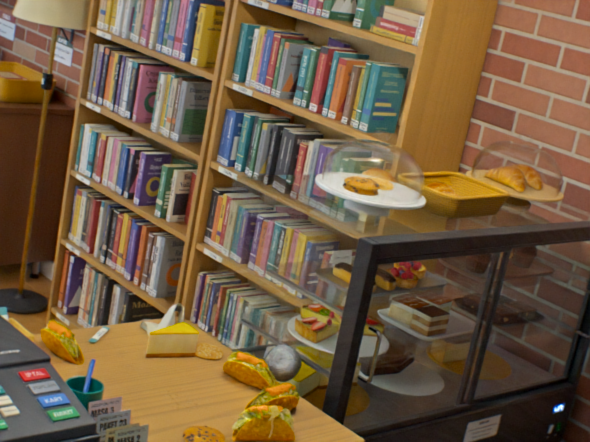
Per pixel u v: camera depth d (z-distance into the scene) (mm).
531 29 3292
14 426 1810
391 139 3406
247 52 3876
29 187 5178
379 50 3736
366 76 3417
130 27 4401
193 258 4076
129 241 4441
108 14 4470
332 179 2639
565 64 3207
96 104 4552
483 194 2883
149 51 4237
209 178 4002
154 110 4270
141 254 4362
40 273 5484
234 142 3928
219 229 3997
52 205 5294
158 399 2310
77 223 4726
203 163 4016
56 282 4836
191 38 4105
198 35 4040
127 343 2557
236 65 3891
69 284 4772
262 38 3789
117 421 2026
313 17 3555
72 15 4584
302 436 2275
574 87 3189
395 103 3478
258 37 3805
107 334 2584
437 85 3310
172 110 4180
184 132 4178
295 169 3676
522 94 3323
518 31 3330
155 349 2500
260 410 2211
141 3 4293
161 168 4383
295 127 3801
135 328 2651
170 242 4267
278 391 2322
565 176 3223
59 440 1843
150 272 4323
